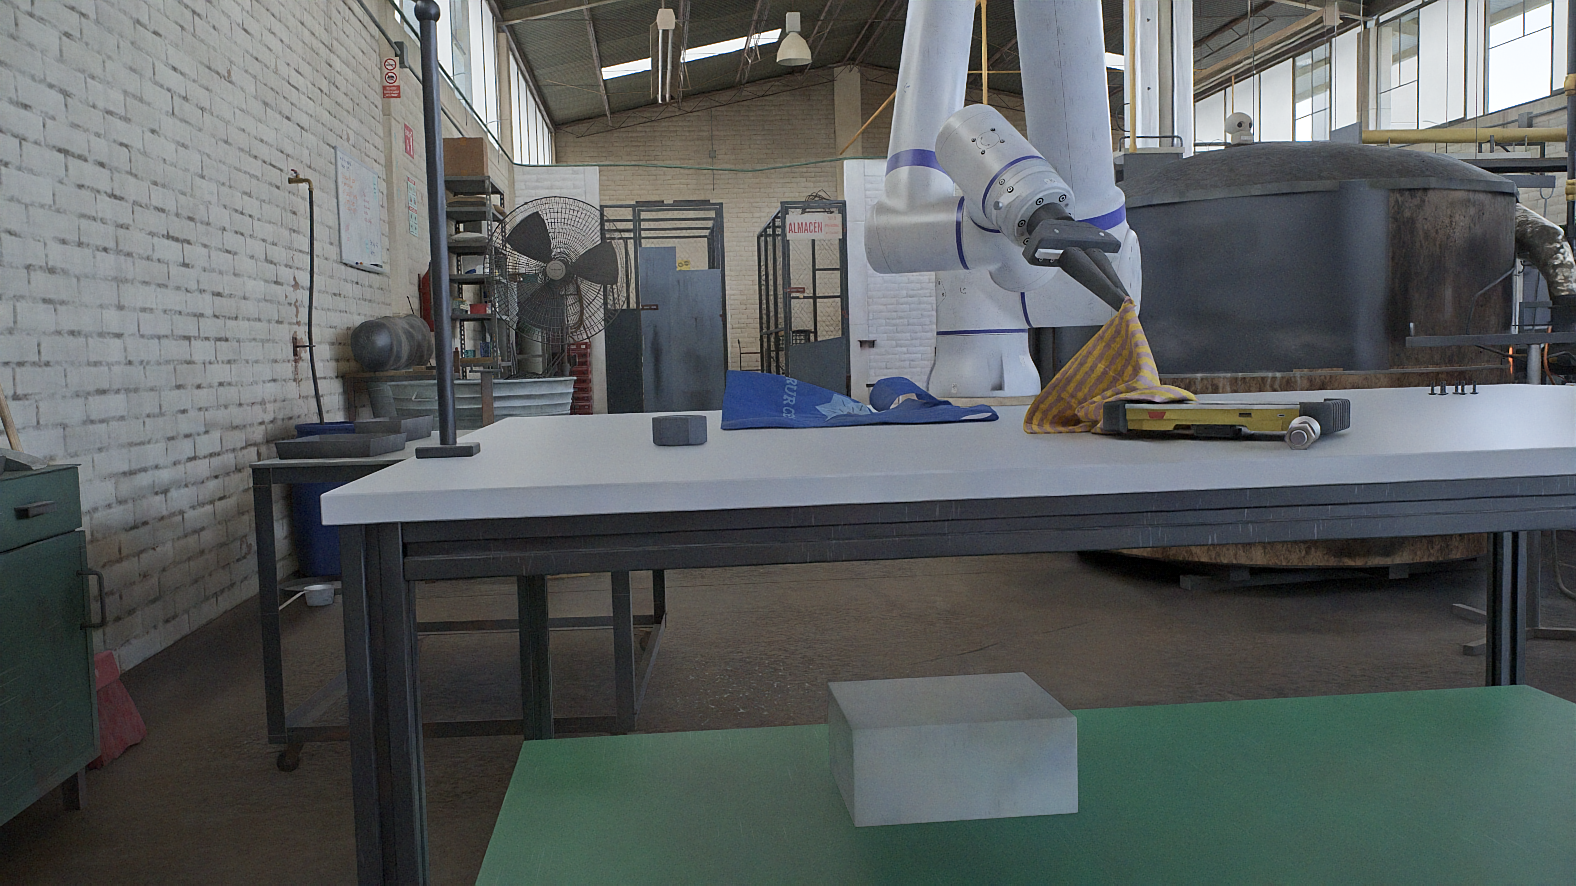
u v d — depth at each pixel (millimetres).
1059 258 1511
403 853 1052
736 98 22767
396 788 1048
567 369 8136
